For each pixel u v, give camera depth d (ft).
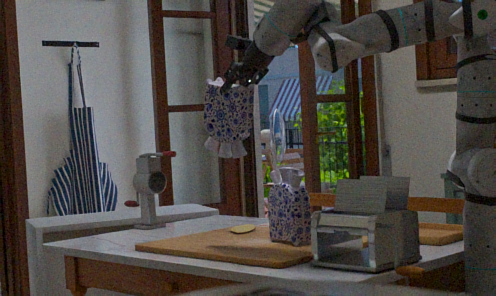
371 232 6.394
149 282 7.930
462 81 7.064
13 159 13.897
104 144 15.223
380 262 6.423
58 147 14.536
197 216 11.320
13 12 13.907
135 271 8.081
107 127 15.275
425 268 6.804
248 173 16.983
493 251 6.779
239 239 8.187
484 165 6.707
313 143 12.830
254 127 17.308
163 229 9.705
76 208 14.699
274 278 6.523
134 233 9.490
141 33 15.857
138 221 11.007
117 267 8.406
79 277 8.928
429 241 7.574
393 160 13.795
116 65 15.436
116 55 15.438
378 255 6.405
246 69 7.332
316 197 10.265
